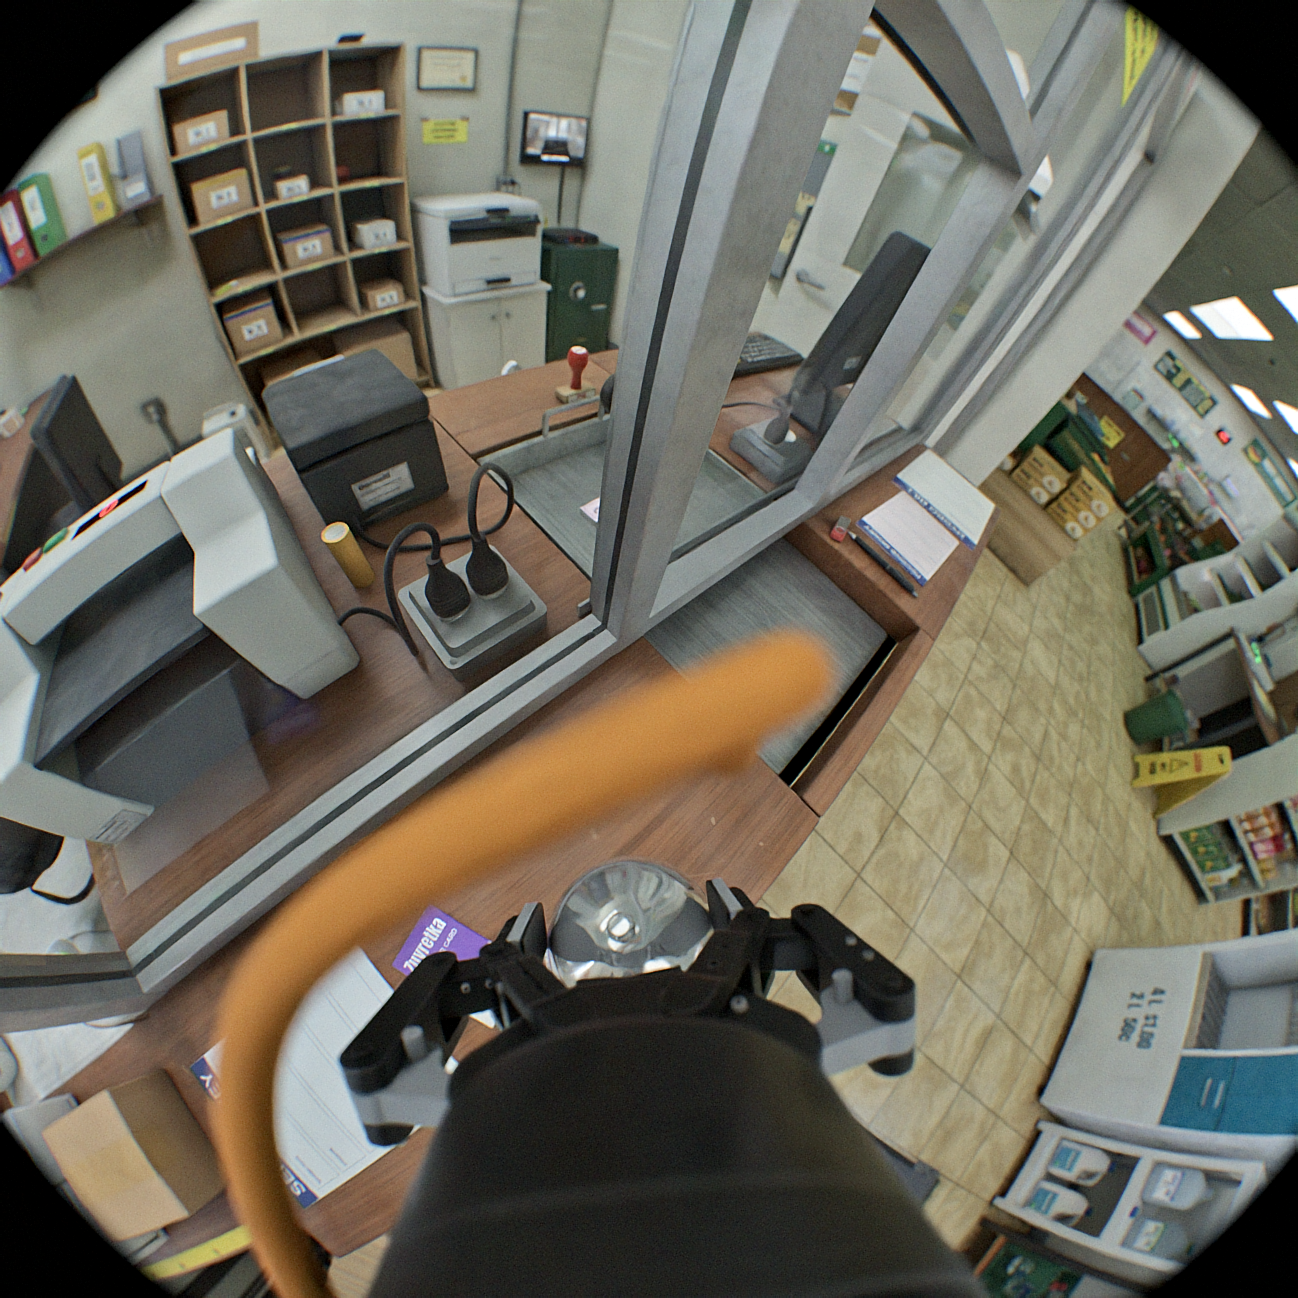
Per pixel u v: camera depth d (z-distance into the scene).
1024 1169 0.700
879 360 0.362
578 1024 0.071
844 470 0.494
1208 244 1.068
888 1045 0.070
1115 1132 0.567
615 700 0.367
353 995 0.212
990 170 0.179
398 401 0.315
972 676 1.836
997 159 0.165
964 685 1.792
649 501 0.222
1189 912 1.453
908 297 0.303
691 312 0.136
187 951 0.168
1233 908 1.554
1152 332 4.108
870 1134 0.836
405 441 0.346
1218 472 4.349
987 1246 0.544
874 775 1.454
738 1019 0.078
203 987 0.176
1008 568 2.445
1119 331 4.608
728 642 0.486
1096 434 2.872
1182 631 2.195
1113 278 0.696
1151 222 0.482
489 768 0.315
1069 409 1.907
